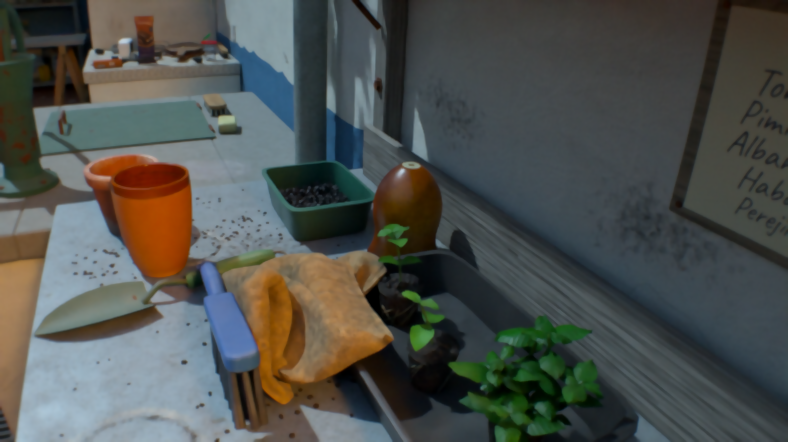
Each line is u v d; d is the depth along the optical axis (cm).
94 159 136.1
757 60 40.3
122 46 226.2
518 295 66.7
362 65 113.4
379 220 73.0
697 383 44.5
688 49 46.9
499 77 72.7
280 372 50.0
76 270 69.1
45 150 138.8
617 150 56.3
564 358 52.2
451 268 68.5
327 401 51.2
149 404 48.9
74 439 44.1
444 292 69.1
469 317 64.4
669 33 48.4
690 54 46.8
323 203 88.4
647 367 49.5
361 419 49.3
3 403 110.1
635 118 53.6
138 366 53.5
